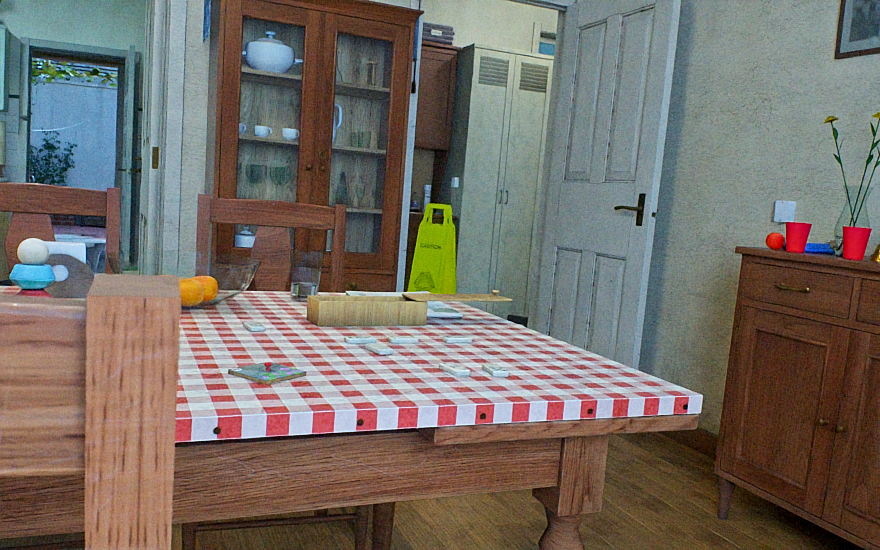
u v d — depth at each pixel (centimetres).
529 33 650.1
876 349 196.0
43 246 118.6
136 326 27.4
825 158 264.9
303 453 86.4
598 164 358.5
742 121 301.2
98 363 27.3
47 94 1304.3
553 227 393.9
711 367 313.6
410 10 316.8
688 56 330.8
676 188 335.8
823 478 209.9
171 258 329.1
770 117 288.1
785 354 224.1
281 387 88.4
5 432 27.4
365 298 138.6
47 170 1309.1
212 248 301.9
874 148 247.1
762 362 232.1
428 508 237.9
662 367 341.5
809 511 213.8
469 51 583.4
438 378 98.5
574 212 376.2
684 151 331.7
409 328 133.8
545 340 132.6
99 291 27.4
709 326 315.2
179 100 321.0
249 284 309.9
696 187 324.3
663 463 299.0
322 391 88.0
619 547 221.4
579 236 371.5
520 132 601.5
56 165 1326.3
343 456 88.4
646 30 329.7
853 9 253.4
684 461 303.5
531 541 220.7
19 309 27.0
